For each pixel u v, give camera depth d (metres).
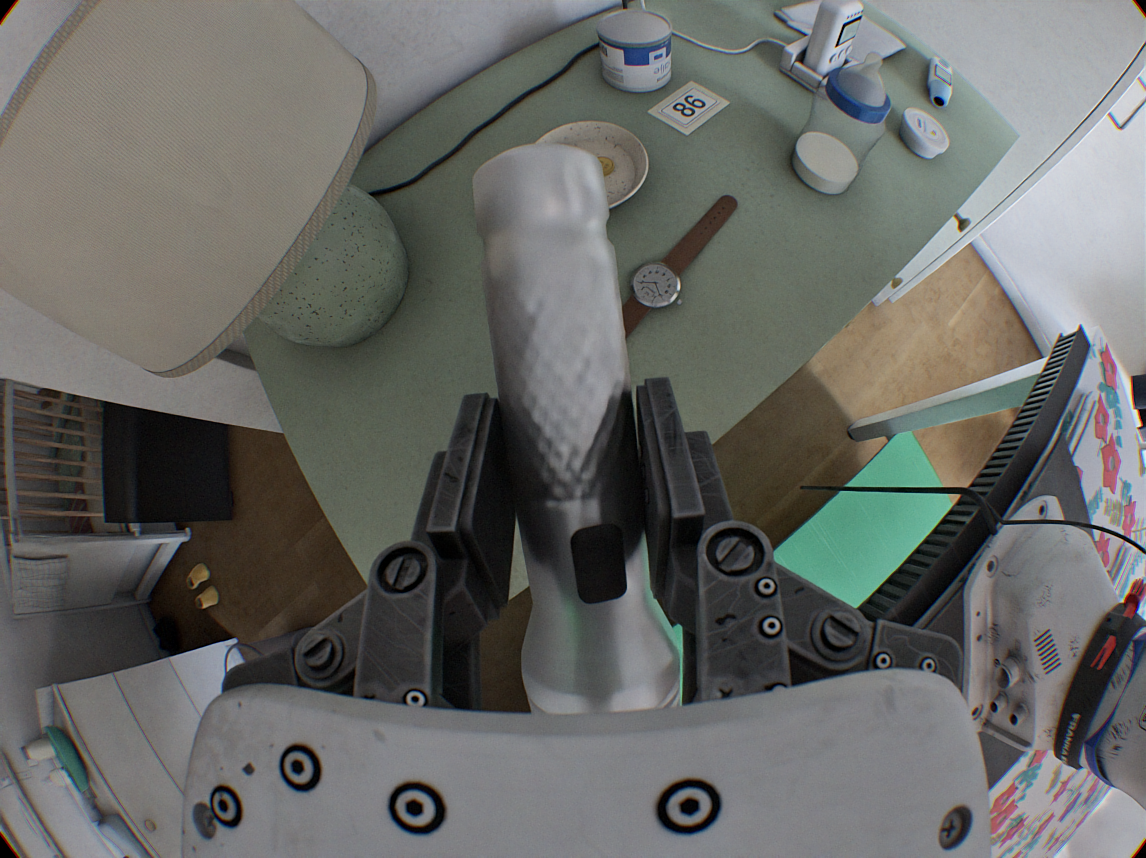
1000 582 0.212
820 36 0.284
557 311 0.087
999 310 1.016
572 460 0.092
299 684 0.060
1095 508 0.228
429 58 0.365
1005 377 0.453
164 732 0.664
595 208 0.088
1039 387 0.286
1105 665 0.090
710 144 0.363
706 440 0.093
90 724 0.416
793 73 0.351
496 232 0.088
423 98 0.414
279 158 0.145
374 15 0.272
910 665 0.051
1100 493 0.228
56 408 1.086
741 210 0.353
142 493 0.864
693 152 0.364
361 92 0.180
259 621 1.234
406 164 0.405
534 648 0.106
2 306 0.125
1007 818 0.180
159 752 0.592
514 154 0.081
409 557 0.073
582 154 0.084
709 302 0.348
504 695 1.107
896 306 1.078
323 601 1.206
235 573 1.266
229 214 0.138
